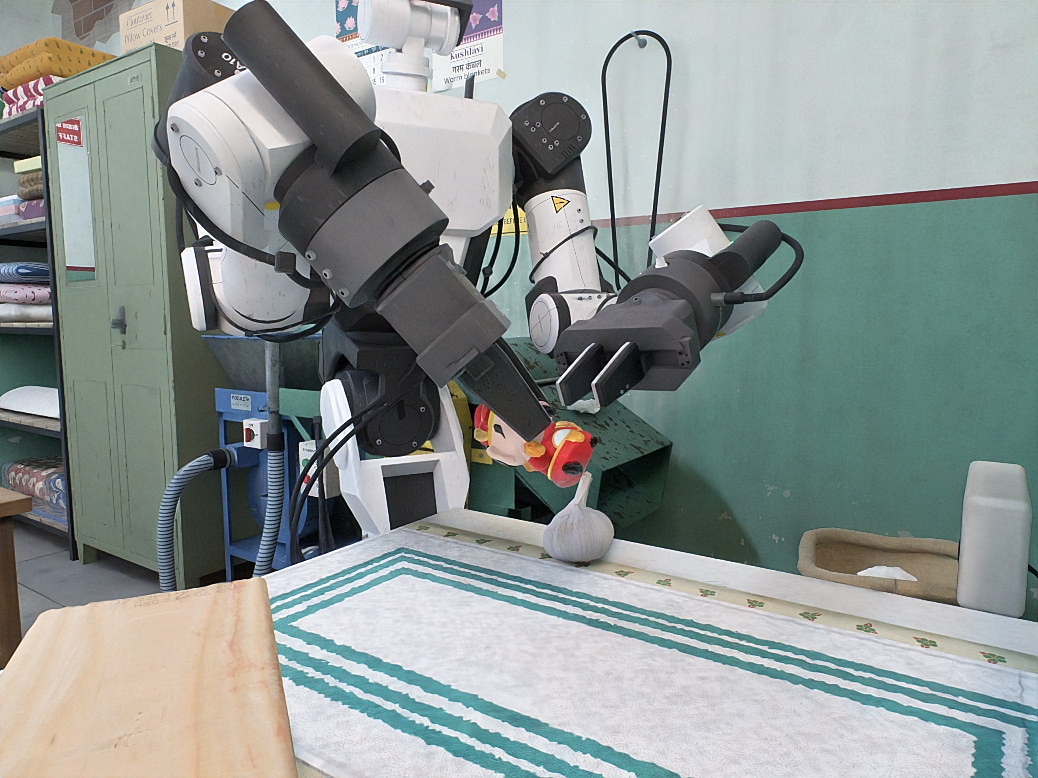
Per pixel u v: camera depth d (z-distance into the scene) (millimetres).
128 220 2495
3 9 3519
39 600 2591
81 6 3513
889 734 337
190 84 748
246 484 2687
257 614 267
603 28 1937
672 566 569
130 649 242
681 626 454
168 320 2406
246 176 413
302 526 2388
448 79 2248
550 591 511
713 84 1781
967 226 1503
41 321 3357
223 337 2343
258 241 480
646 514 1781
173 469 2475
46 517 3169
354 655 416
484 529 668
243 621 261
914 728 342
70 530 2990
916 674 393
